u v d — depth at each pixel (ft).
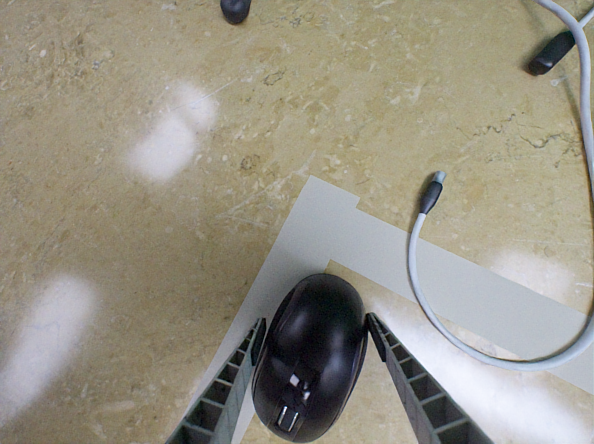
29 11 0.793
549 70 0.558
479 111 0.583
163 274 0.587
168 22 0.730
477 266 0.520
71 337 0.581
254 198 0.600
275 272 0.560
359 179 0.582
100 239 0.621
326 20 0.675
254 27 0.695
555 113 0.565
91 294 0.596
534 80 0.584
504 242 0.524
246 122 0.642
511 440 0.460
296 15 0.688
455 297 0.513
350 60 0.645
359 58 0.643
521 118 0.570
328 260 0.553
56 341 0.583
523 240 0.521
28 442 0.547
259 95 0.653
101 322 0.581
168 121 0.666
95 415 0.543
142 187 0.637
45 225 0.644
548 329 0.487
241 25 0.701
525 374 0.477
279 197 0.594
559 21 0.605
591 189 0.527
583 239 0.511
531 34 0.606
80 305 0.594
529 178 0.544
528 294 0.501
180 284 0.579
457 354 0.494
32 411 0.559
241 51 0.685
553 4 0.569
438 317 0.510
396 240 0.547
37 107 0.719
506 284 0.508
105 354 0.566
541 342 0.484
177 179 0.631
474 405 0.476
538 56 0.558
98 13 0.764
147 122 0.672
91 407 0.547
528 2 0.623
